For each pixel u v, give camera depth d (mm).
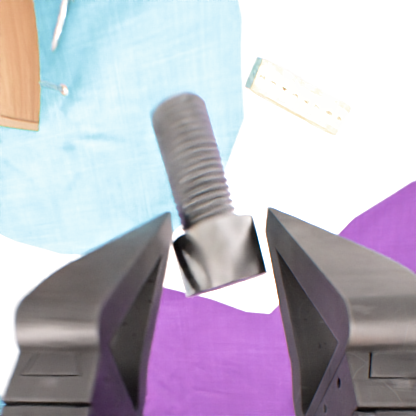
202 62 306
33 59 335
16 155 388
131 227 390
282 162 324
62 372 77
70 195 393
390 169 303
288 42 287
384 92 285
